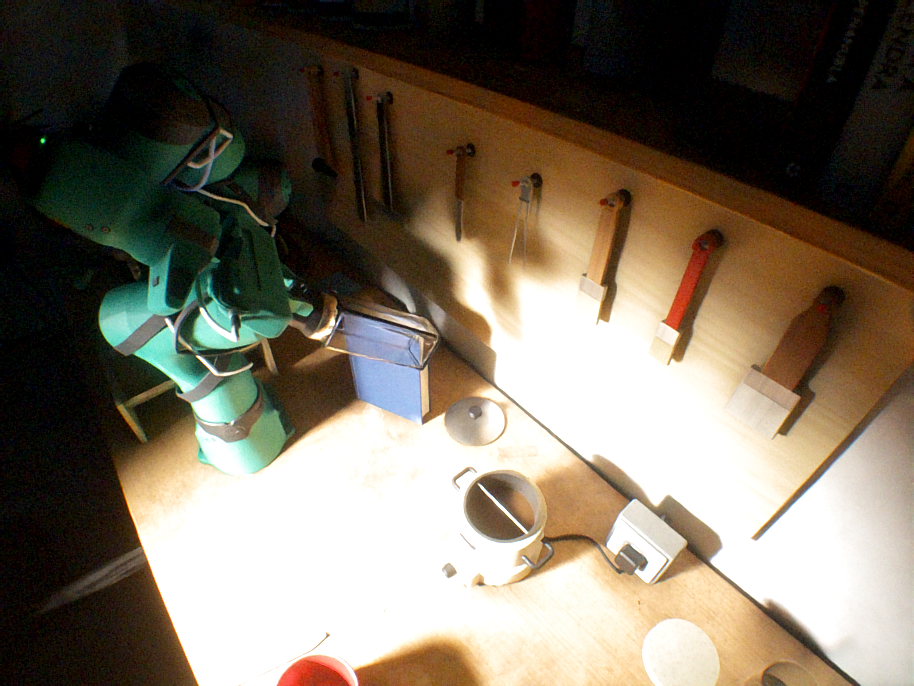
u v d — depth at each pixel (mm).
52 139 409
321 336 642
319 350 1125
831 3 223
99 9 1870
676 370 636
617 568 742
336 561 763
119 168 445
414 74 476
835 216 253
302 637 676
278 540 786
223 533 790
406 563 764
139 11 1972
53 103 1935
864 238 244
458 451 927
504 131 692
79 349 1108
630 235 603
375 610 709
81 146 426
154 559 750
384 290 1314
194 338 669
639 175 557
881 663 580
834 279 439
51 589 1395
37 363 2273
